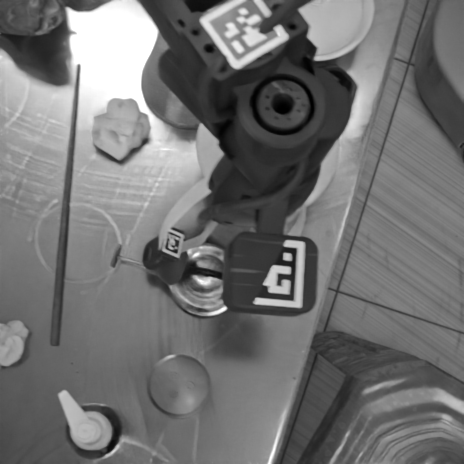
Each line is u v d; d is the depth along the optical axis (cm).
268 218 61.6
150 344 82.9
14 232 84.2
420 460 111.8
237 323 83.6
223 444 81.6
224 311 83.7
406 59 168.6
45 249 84.0
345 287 160.6
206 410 82.1
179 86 55.7
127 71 87.4
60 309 82.6
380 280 161.1
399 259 161.9
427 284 161.3
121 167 85.7
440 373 113.8
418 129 166.2
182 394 75.2
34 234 84.3
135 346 82.8
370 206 163.4
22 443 80.9
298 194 62.4
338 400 116.3
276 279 61.4
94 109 86.6
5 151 85.5
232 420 82.0
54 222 84.5
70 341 82.7
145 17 88.4
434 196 164.2
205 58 47.7
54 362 82.3
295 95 49.9
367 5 84.9
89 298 83.4
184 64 51.8
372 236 162.4
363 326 159.5
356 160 86.7
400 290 160.9
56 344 82.0
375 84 88.1
